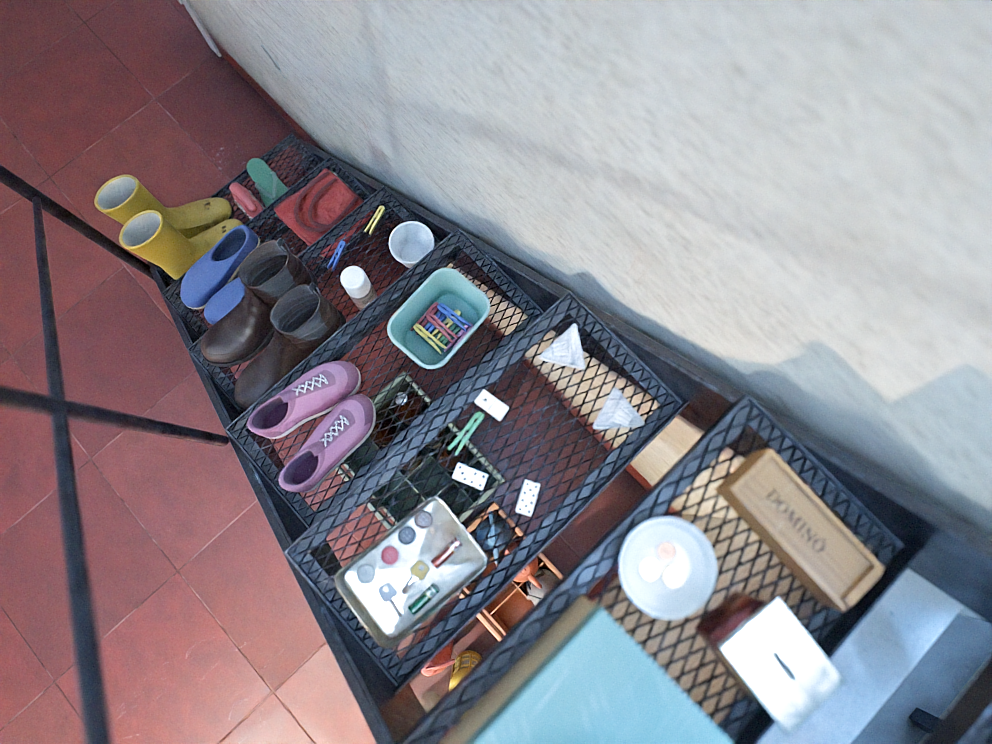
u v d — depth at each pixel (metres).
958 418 0.516
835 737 0.700
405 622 0.801
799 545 0.609
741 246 0.585
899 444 0.611
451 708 0.614
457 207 1.214
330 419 0.985
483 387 0.875
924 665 1.643
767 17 0.389
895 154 0.387
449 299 1.090
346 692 1.620
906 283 0.456
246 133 1.987
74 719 1.598
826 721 0.704
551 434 1.777
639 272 0.797
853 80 0.374
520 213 0.975
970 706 0.461
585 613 0.568
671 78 0.496
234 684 1.622
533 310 1.092
